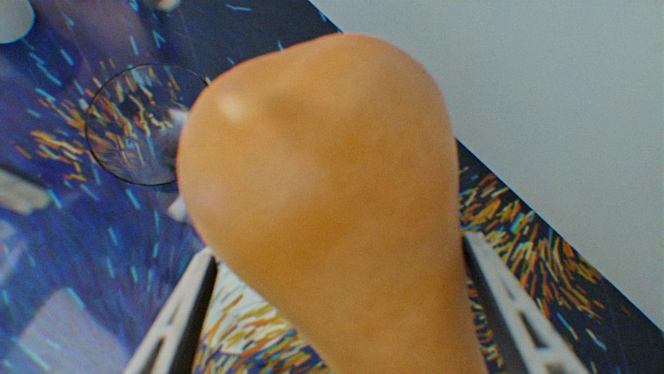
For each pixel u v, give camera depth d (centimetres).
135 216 43.8
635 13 27.1
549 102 36.8
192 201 10.0
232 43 49.9
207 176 9.4
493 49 37.2
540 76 35.6
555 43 32.5
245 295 43.0
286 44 50.7
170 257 43.1
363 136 8.8
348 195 8.8
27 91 45.8
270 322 42.6
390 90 9.2
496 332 10.0
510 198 48.9
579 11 29.6
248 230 9.2
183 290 11.3
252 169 8.9
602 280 47.6
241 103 9.3
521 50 35.2
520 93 38.4
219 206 9.3
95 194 43.9
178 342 9.8
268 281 9.9
